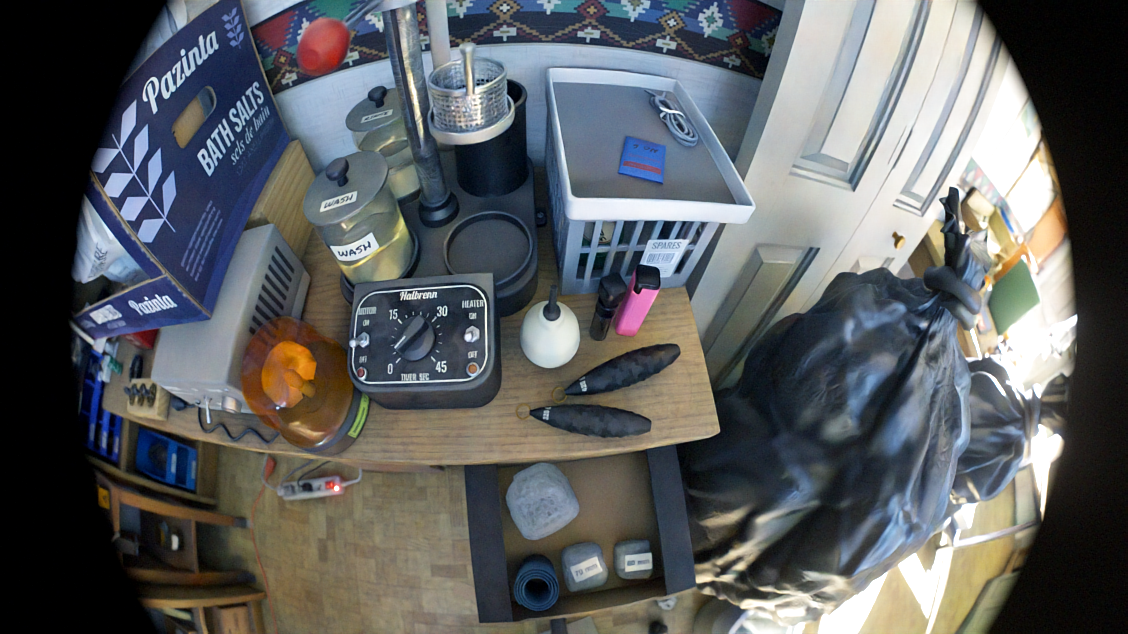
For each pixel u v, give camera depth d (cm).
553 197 45.2
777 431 40.0
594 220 32.2
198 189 20.0
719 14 34.2
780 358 39.3
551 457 35.2
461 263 38.7
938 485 19.1
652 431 37.2
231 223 26.9
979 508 90.8
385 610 73.7
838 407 30.3
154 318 20.1
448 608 77.8
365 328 31.3
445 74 23.1
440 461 33.6
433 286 33.5
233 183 26.1
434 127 22.7
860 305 28.6
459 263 38.7
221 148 22.5
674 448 54.0
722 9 33.5
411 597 77.4
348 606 71.4
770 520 38.7
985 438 25.2
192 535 45.0
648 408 38.3
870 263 56.7
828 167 39.0
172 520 43.5
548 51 39.5
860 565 23.2
